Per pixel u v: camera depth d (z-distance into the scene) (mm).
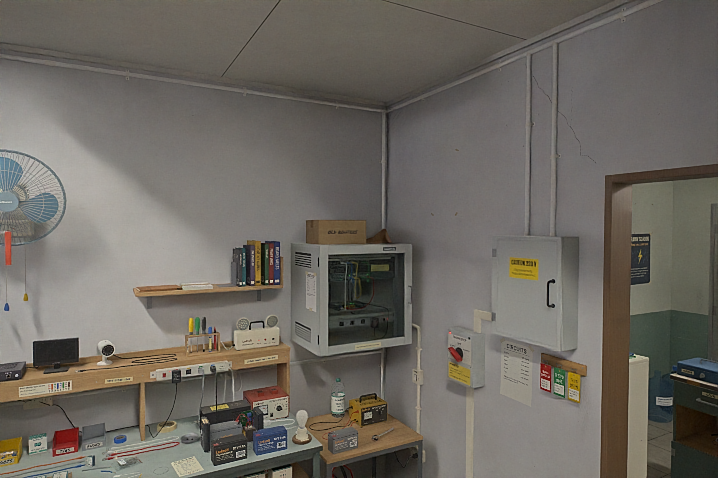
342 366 3081
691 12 1540
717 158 1478
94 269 2389
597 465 1848
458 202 2563
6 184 1987
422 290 2862
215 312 2683
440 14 1871
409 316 2781
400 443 2585
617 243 1805
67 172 2324
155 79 2489
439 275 2715
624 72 1740
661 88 1624
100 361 2333
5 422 2228
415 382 2876
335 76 2639
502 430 2291
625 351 1845
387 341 2711
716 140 1480
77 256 2353
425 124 2822
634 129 1708
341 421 2857
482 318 2381
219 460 2087
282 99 2844
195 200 2617
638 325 4647
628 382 1859
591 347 1867
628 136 1728
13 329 2234
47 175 2285
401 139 3051
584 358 1895
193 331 2628
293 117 2880
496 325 2171
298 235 2913
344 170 3055
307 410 2969
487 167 2367
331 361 3042
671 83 1596
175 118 2557
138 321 2492
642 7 1662
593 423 1862
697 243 4687
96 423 2410
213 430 2224
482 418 2413
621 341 1831
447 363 2525
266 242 2756
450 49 2236
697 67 1525
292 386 2917
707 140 1502
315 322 2553
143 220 2493
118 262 2441
